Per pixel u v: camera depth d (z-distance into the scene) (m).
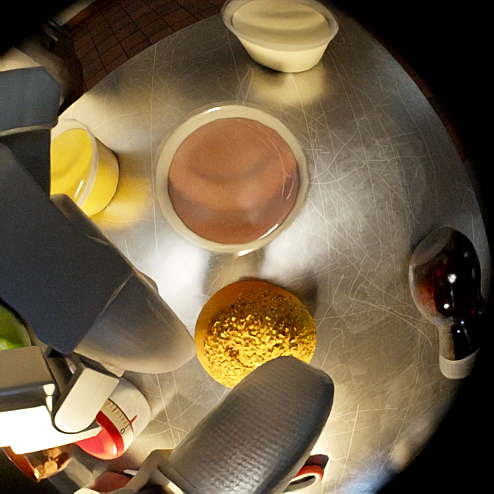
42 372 0.060
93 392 0.066
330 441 0.159
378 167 0.141
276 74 0.154
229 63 0.162
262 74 0.156
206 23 0.162
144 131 0.184
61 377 0.068
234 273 0.173
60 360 0.077
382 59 0.125
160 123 0.180
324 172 0.153
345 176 0.149
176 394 0.192
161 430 0.199
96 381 0.066
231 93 0.164
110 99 0.191
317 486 0.163
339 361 0.157
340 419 0.157
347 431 0.155
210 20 0.161
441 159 0.122
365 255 0.149
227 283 0.175
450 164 0.120
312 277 0.160
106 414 0.153
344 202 0.151
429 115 0.120
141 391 0.200
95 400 0.067
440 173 0.124
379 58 0.126
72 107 0.203
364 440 0.151
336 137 0.148
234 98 0.164
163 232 0.184
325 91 0.145
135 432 0.169
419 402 0.136
